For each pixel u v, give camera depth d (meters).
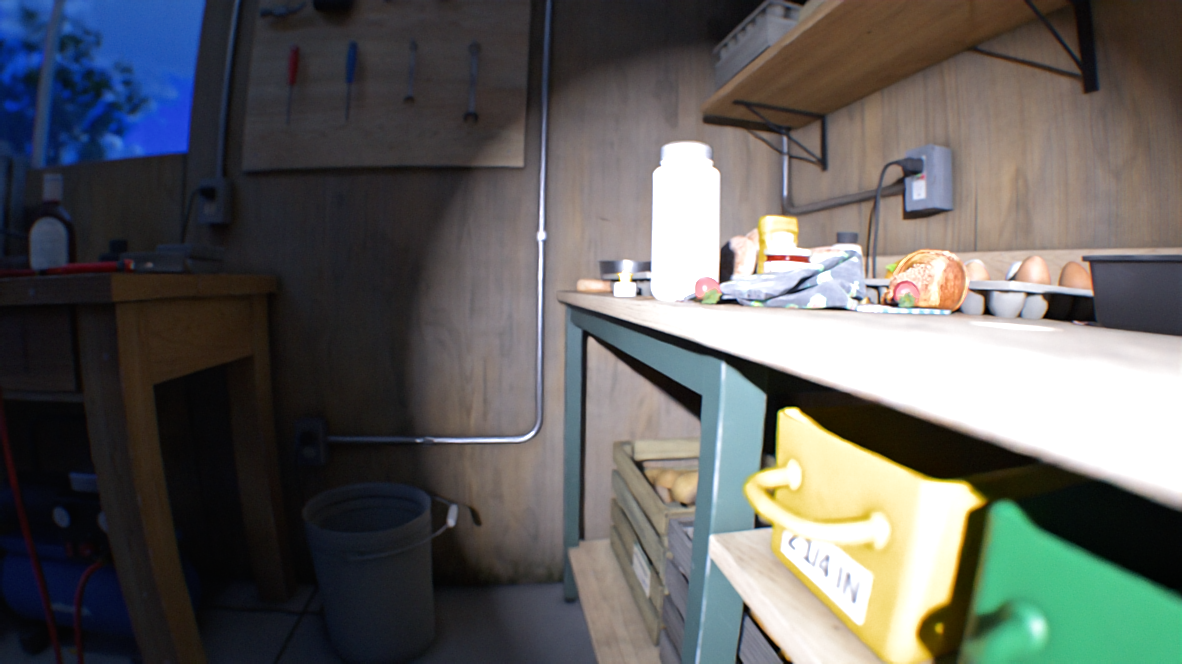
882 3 0.665
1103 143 0.535
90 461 1.199
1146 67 0.450
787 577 0.318
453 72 1.255
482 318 1.366
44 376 0.635
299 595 1.301
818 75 0.979
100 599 0.840
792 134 1.395
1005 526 0.160
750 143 1.434
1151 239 0.482
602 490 1.480
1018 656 0.145
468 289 1.350
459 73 1.258
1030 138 0.658
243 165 1.186
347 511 1.239
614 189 1.384
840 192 1.192
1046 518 0.179
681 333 0.398
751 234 0.954
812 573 0.289
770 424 1.444
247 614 1.173
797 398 1.412
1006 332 0.222
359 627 1.027
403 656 1.076
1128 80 0.479
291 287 1.266
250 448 1.194
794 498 0.317
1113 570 0.116
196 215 1.192
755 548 0.360
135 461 0.689
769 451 1.446
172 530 0.776
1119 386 0.089
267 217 1.232
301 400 1.305
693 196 0.520
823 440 0.285
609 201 1.386
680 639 0.805
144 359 0.727
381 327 1.322
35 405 1.144
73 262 0.877
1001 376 0.124
